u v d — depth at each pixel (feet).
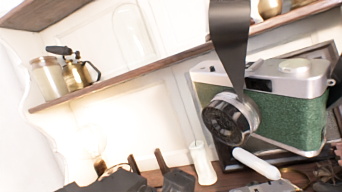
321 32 1.279
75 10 1.751
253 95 0.418
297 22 1.305
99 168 1.711
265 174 1.040
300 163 1.324
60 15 1.746
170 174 0.930
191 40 1.549
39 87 1.650
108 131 2.032
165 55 1.629
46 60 1.652
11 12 1.462
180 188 0.821
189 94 1.651
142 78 1.741
